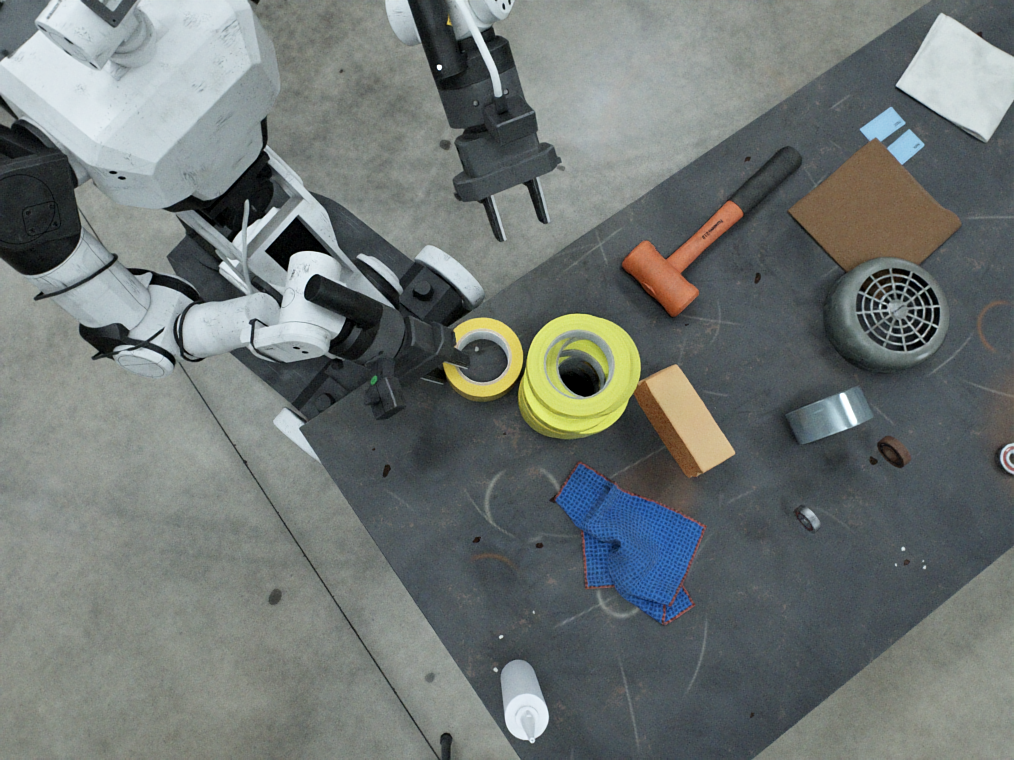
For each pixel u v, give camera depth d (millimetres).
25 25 841
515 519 1151
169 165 903
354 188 2146
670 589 1112
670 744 1101
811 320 1221
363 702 1907
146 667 1905
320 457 1159
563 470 1167
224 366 2046
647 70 2240
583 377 1089
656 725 1105
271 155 1265
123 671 1902
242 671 1911
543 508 1156
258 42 912
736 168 1264
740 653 1127
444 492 1155
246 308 996
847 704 1941
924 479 1181
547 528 1150
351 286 1421
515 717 884
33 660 1900
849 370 1209
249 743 1881
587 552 1143
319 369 1881
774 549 1155
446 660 1930
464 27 787
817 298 1228
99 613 1924
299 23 2232
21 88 837
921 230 1243
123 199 934
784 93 2240
